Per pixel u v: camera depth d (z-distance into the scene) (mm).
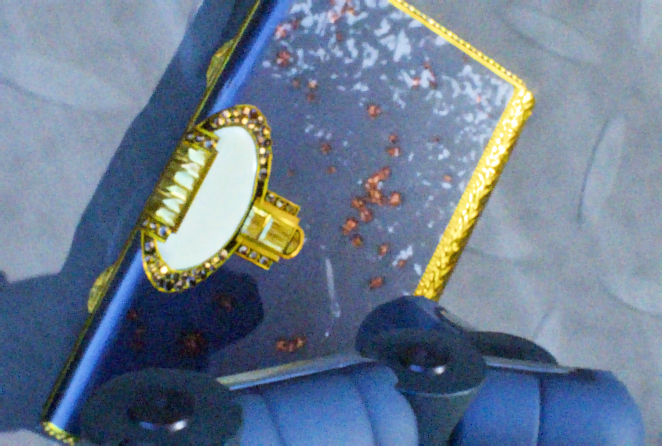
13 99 137
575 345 179
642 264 183
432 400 80
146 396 73
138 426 70
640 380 186
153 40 144
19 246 140
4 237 139
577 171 175
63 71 140
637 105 178
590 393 83
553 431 81
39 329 142
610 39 174
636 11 176
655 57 179
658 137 181
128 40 143
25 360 142
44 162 140
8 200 139
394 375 82
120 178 145
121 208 145
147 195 146
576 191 175
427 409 80
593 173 176
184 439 69
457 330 111
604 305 180
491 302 171
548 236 174
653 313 185
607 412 81
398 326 113
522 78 168
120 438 68
